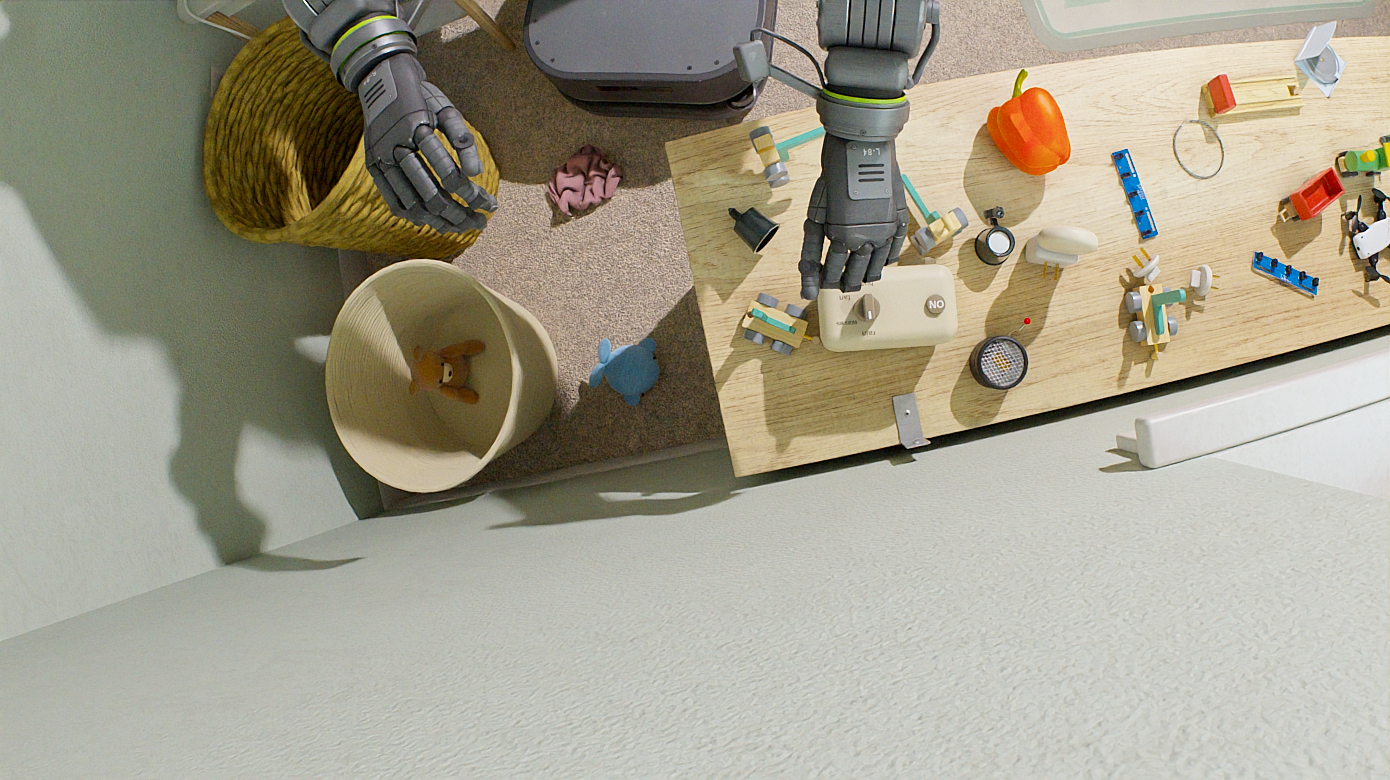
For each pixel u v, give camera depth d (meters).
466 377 1.383
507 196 1.393
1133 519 0.320
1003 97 0.666
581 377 1.382
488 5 1.389
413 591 0.527
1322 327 0.619
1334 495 0.252
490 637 0.370
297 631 0.443
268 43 0.929
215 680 0.341
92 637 0.489
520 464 1.407
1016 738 0.169
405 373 1.355
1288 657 0.154
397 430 1.277
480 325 1.400
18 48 0.588
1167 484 0.360
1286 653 0.156
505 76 1.387
